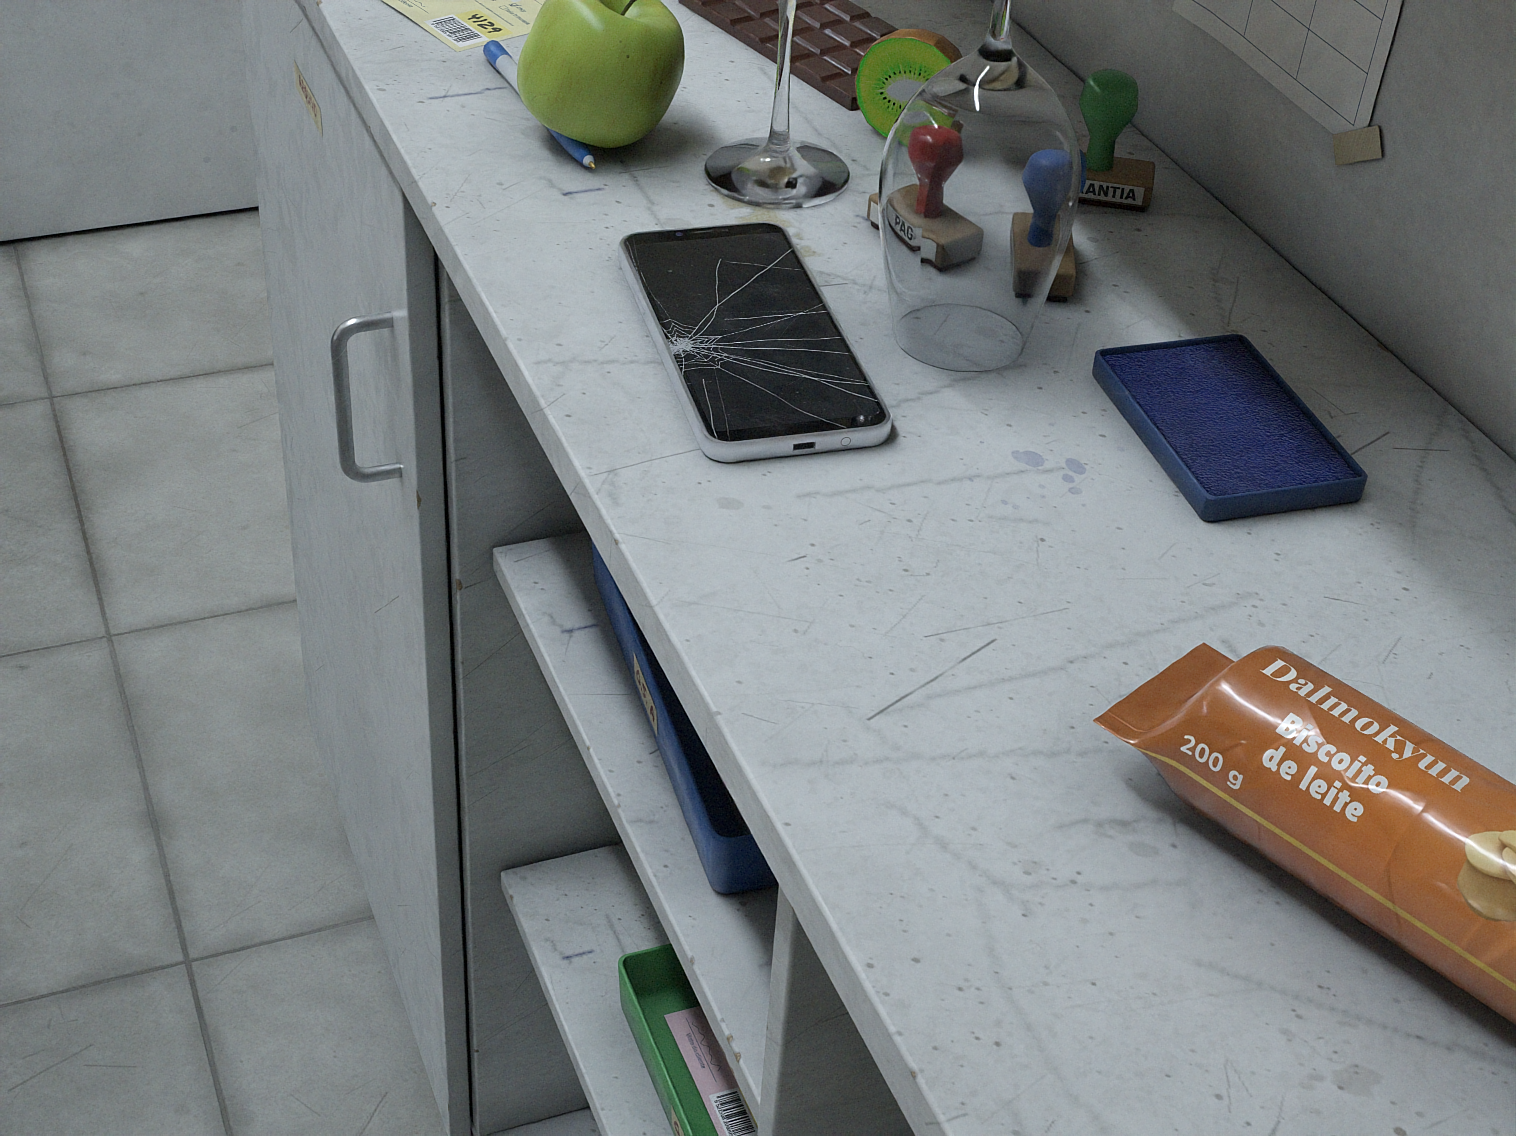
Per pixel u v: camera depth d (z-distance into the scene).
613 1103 1.236
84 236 2.736
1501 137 0.843
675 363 0.871
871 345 0.909
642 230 0.978
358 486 1.386
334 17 1.144
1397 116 0.900
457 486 1.190
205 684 2.068
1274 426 0.857
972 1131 0.587
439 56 1.113
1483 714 0.739
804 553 0.791
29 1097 1.673
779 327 0.897
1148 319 0.939
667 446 0.841
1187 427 0.853
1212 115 1.029
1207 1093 0.602
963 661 0.746
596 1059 1.260
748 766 0.698
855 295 0.942
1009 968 0.635
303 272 1.437
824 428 0.840
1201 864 0.673
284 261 1.510
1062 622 0.767
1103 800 0.694
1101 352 0.894
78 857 1.879
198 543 2.243
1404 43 0.887
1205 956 0.643
